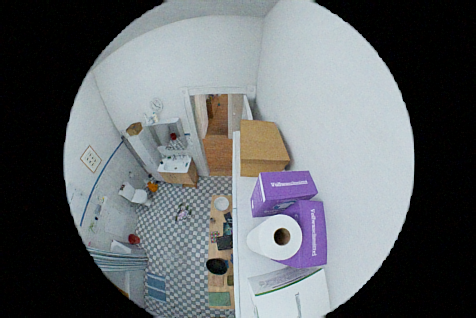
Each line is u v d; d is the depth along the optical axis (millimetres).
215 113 5719
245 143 564
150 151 1978
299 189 322
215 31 791
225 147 3972
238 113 3533
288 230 221
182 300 1017
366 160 170
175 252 1761
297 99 487
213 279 990
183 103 1524
